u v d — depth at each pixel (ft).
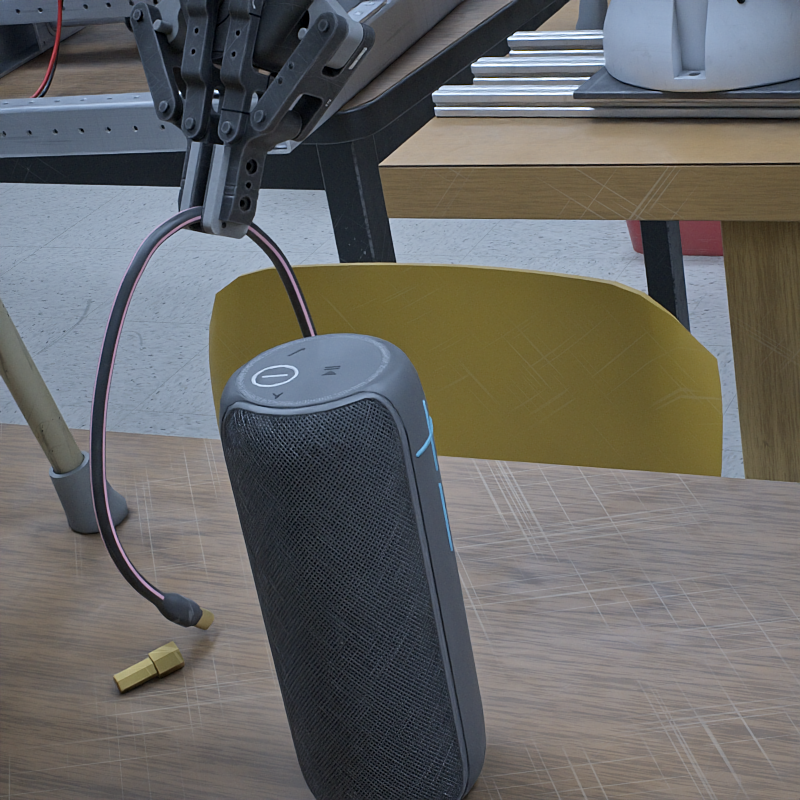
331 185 5.156
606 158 4.248
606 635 2.513
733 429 8.013
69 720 2.542
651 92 4.362
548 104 4.579
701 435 3.495
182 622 2.626
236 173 2.496
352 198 5.143
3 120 4.946
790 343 4.448
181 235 11.441
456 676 2.143
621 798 2.200
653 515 2.778
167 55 2.598
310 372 2.031
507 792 2.246
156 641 2.689
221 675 2.580
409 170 4.446
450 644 2.123
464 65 5.425
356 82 5.031
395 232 10.870
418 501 2.033
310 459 1.964
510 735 2.347
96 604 2.812
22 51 6.101
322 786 2.193
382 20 5.186
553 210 4.333
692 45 4.310
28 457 3.320
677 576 2.616
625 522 2.773
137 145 4.830
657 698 2.366
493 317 3.676
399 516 2.027
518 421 3.729
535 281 3.591
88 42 6.115
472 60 5.468
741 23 4.214
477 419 3.782
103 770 2.424
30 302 10.824
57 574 2.916
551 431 3.690
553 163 4.277
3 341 2.842
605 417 3.592
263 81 2.495
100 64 5.821
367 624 2.049
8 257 11.604
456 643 2.135
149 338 10.029
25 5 5.721
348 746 2.130
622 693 2.388
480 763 2.228
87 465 2.983
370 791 2.167
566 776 2.255
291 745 2.405
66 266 11.278
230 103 2.490
